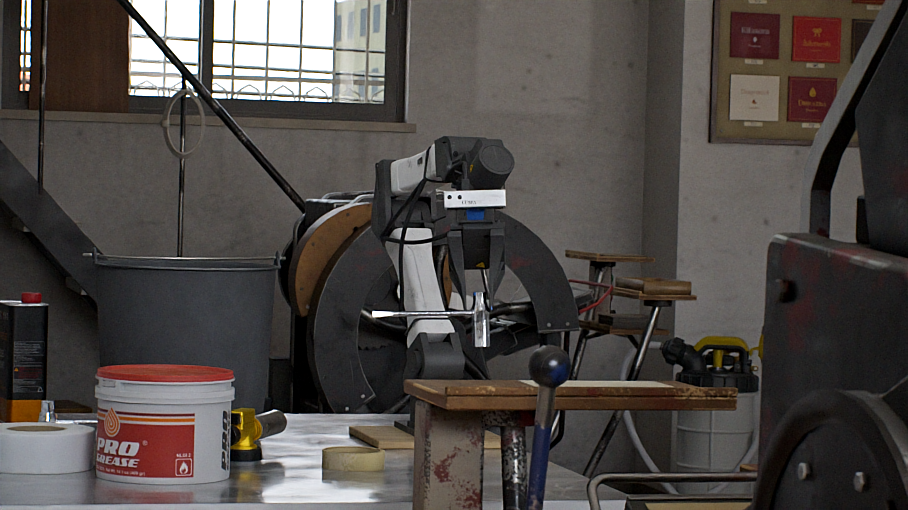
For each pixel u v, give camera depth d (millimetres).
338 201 7036
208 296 3536
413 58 8781
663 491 8753
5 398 3737
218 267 3797
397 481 3158
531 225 8927
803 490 1814
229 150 8614
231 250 8631
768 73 8713
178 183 8570
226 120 7975
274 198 8665
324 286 6737
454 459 2624
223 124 8579
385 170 3721
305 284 6846
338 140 8719
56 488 2993
